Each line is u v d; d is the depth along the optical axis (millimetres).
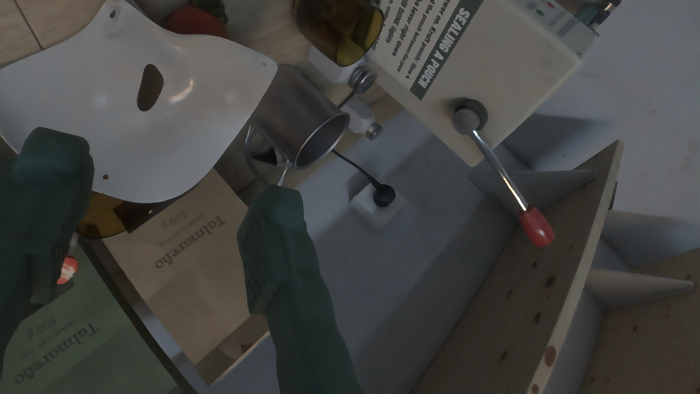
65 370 254
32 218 64
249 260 112
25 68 180
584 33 326
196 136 249
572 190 621
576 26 329
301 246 112
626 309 656
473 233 719
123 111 225
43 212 67
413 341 563
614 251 827
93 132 215
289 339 87
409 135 816
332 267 592
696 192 613
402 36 422
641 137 644
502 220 763
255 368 474
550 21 312
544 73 323
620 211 764
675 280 563
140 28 210
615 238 810
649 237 740
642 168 675
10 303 53
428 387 477
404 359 542
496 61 354
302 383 76
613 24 573
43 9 170
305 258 109
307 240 116
